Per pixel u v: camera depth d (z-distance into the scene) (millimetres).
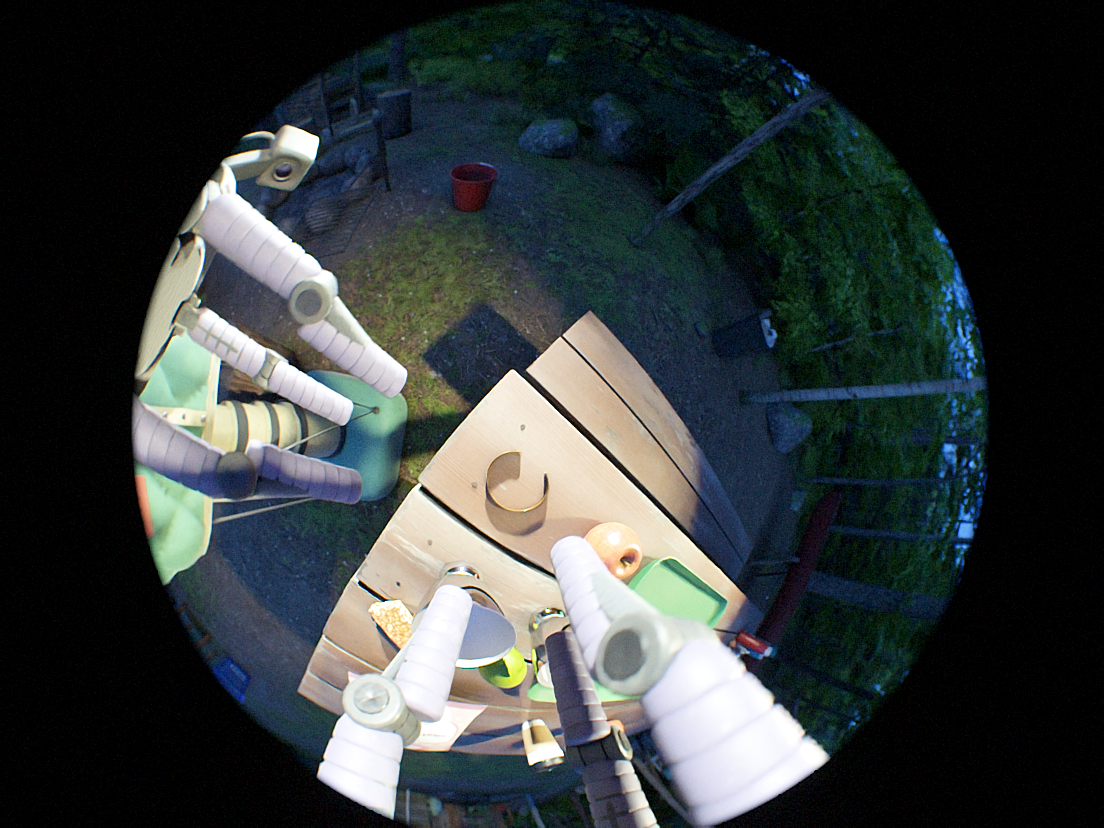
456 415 867
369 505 695
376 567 148
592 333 619
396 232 721
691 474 758
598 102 709
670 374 1319
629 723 276
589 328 616
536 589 210
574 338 597
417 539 170
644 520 265
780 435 1932
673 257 1492
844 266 579
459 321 876
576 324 602
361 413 572
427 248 799
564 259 1080
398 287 757
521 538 208
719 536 859
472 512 192
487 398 203
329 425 453
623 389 648
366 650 118
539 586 211
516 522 207
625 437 643
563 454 228
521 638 197
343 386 542
